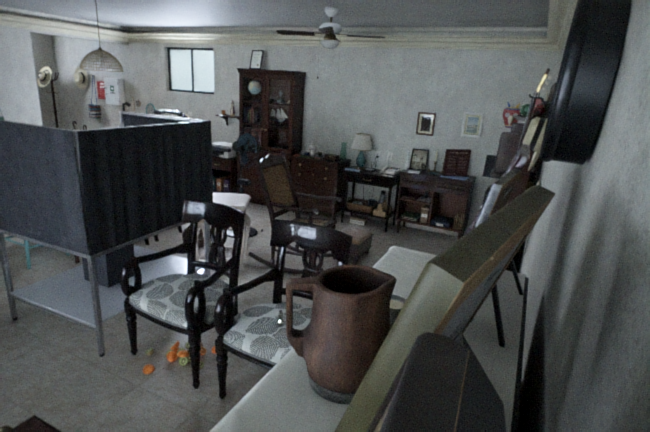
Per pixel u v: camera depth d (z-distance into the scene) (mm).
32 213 2601
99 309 2644
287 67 5919
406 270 1084
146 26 6649
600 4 627
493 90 4837
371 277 645
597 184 590
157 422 2244
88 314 2782
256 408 597
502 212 358
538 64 4581
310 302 3569
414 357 202
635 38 532
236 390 2509
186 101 6867
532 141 2343
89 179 2393
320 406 609
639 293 315
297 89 5700
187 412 2323
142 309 2536
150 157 2765
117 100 7363
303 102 5909
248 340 2206
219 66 6419
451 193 4951
